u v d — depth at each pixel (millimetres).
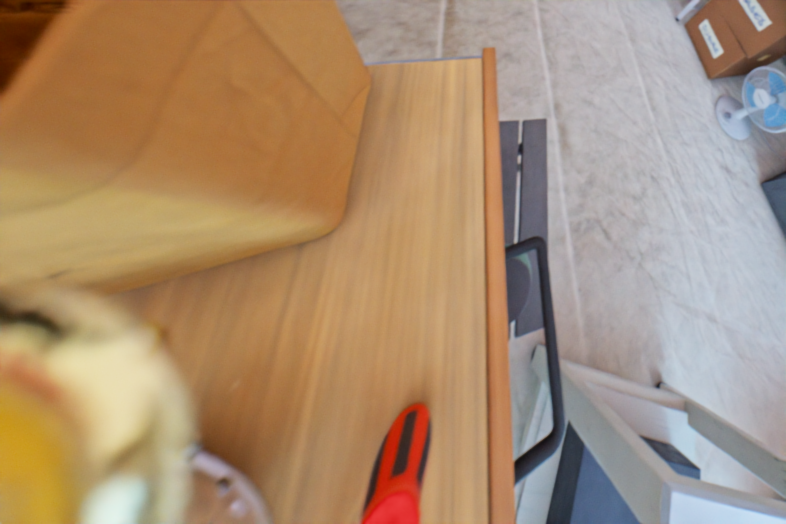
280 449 159
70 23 61
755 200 1193
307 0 157
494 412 194
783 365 887
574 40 1282
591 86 1181
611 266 849
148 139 76
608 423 376
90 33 65
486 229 249
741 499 301
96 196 70
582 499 457
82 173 65
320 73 175
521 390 647
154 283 172
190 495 126
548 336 238
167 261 142
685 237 987
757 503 304
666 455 534
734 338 874
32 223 69
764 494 711
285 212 144
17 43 157
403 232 228
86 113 63
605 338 754
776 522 287
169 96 83
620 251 880
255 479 152
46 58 57
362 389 180
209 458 149
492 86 321
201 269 177
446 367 199
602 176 991
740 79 1612
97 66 66
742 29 1334
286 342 179
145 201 81
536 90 1073
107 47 68
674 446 587
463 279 227
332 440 167
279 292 188
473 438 187
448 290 220
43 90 57
